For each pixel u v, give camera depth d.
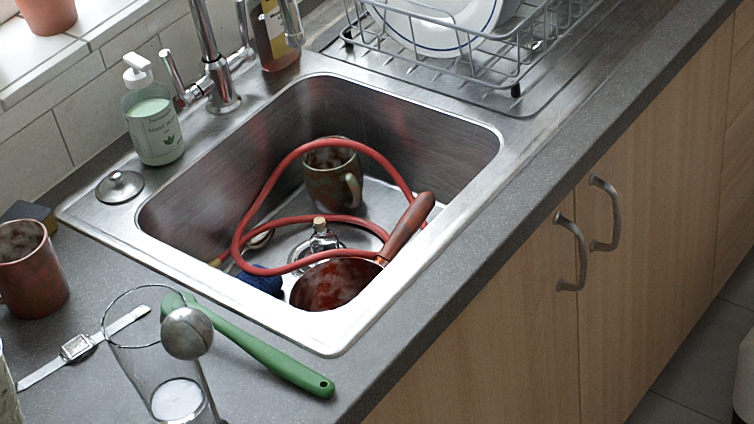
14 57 1.546
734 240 2.255
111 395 1.278
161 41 1.657
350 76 1.683
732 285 2.505
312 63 1.723
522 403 1.672
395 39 1.676
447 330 1.407
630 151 1.682
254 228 1.675
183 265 1.421
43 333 1.368
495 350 1.537
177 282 1.401
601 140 1.506
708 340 2.399
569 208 1.576
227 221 1.666
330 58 1.726
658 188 1.825
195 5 1.551
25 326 1.382
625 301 1.876
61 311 1.393
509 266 1.486
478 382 1.528
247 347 1.268
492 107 1.588
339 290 1.563
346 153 1.725
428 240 1.393
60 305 1.393
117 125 1.643
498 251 1.374
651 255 1.902
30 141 1.530
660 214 1.872
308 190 1.698
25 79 1.500
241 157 1.652
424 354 1.380
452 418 1.501
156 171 1.575
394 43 1.745
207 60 1.610
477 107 1.582
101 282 1.422
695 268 2.115
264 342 1.274
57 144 1.568
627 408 2.069
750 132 2.108
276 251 1.670
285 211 1.735
